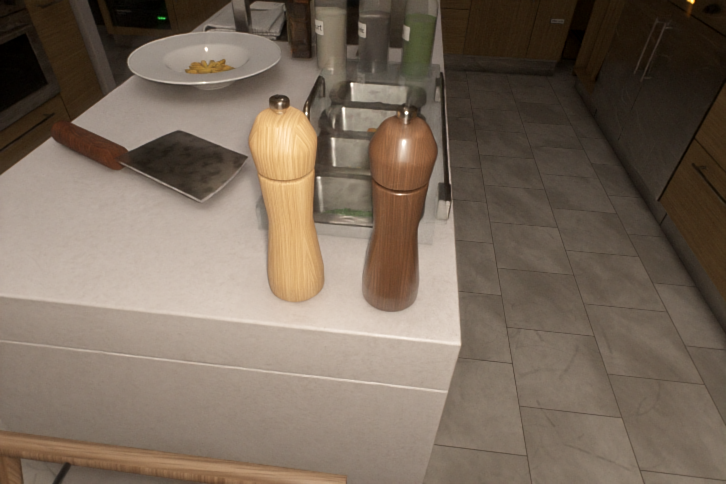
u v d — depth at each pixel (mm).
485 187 2253
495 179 2310
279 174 350
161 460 485
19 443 496
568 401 1380
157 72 762
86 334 472
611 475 1218
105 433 628
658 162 1988
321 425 542
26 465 1202
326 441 568
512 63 3377
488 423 1321
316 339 432
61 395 569
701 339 1571
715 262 1580
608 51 2598
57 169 616
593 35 3026
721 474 1227
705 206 1658
